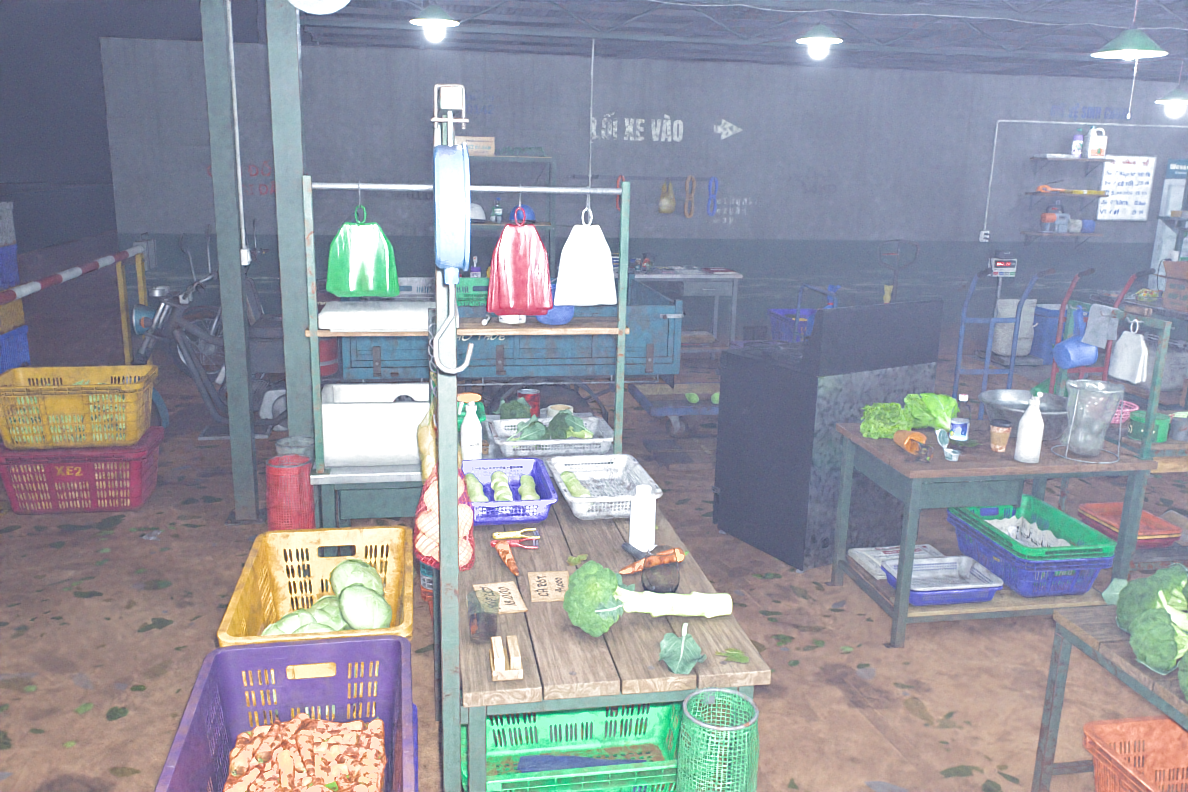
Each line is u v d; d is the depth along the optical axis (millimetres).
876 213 9027
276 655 2306
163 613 3876
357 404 3125
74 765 2915
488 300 3069
